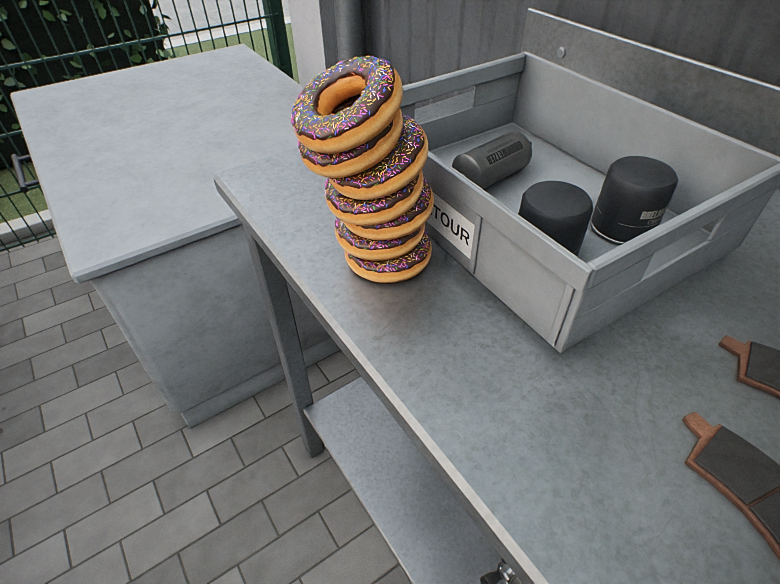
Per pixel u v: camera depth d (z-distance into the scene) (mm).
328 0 1580
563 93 725
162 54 2433
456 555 928
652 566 360
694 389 466
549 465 414
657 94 784
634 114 643
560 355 496
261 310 1259
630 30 828
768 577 354
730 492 392
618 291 471
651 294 528
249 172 751
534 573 360
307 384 1112
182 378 1241
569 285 434
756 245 612
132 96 1476
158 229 1014
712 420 442
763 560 362
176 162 1203
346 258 580
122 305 1025
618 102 656
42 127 1340
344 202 489
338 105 475
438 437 434
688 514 385
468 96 932
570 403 456
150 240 988
